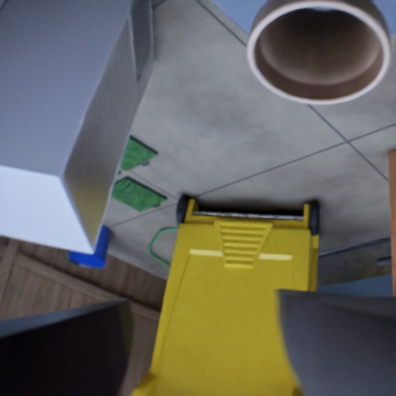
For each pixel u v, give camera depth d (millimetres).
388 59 368
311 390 99
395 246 2043
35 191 1107
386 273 3025
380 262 2079
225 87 2037
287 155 2431
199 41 1827
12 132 1075
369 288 3043
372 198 2740
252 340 2296
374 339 69
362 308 77
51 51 1240
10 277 2915
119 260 3719
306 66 425
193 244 2601
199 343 2286
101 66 1246
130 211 3078
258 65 388
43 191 1103
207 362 2228
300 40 432
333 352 85
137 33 1541
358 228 3067
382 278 3024
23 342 64
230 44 1833
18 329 66
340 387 83
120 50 1385
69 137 1103
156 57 1907
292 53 423
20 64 1193
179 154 2481
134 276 3788
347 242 3253
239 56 1883
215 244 2600
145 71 1770
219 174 2620
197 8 1694
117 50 1353
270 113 2165
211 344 2284
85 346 86
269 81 401
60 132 1105
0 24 1258
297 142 2335
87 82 1207
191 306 2406
